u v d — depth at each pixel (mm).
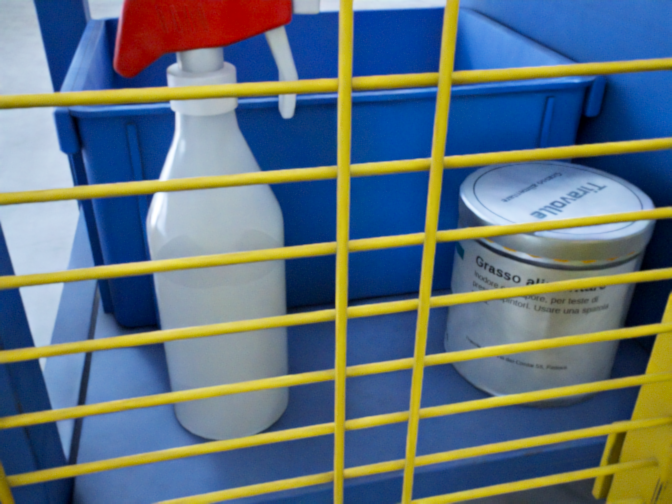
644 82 456
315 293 522
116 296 486
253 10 309
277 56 327
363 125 460
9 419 166
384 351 483
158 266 153
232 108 331
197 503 194
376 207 495
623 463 234
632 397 445
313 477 201
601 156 511
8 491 173
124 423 420
